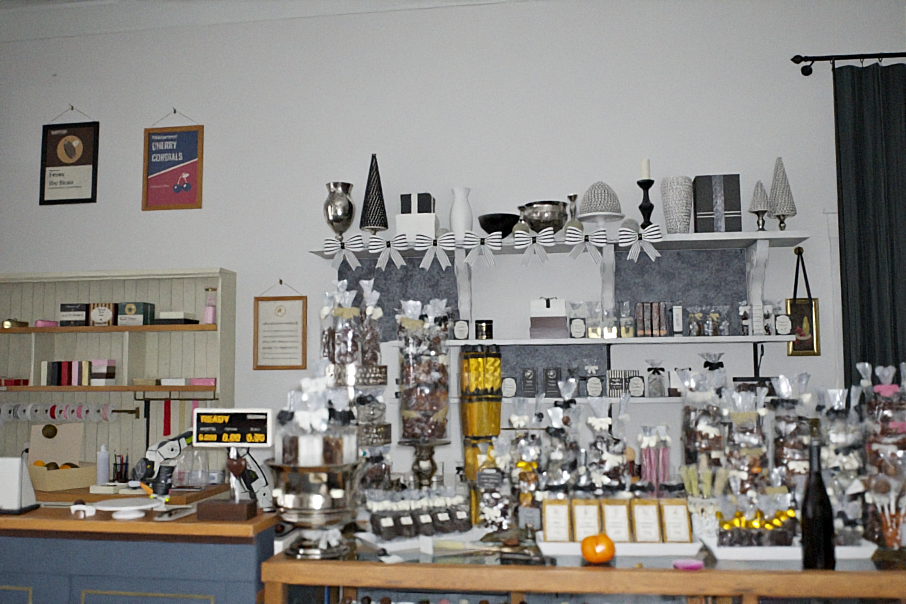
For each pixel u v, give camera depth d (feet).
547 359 13.730
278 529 7.790
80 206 15.220
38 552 7.130
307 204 14.590
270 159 14.766
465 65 14.408
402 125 14.472
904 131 12.792
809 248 13.312
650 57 13.959
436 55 14.499
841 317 13.090
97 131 15.250
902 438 7.584
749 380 12.596
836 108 12.856
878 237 12.756
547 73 14.188
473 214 14.150
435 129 14.381
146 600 6.978
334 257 13.384
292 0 14.801
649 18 14.021
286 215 14.628
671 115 13.821
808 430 13.048
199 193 14.838
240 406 14.434
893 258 12.804
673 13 13.970
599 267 13.766
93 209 15.177
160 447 8.877
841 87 12.986
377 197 13.729
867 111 12.971
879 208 12.747
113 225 15.089
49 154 15.389
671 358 13.469
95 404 14.419
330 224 13.817
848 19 13.545
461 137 14.302
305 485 6.935
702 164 13.676
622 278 13.674
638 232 12.945
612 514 7.300
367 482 7.938
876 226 12.794
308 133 14.707
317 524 6.943
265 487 9.762
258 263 14.622
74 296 15.021
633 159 13.846
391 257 14.252
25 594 7.140
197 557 6.922
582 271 13.801
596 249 12.791
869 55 13.025
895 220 12.815
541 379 13.714
